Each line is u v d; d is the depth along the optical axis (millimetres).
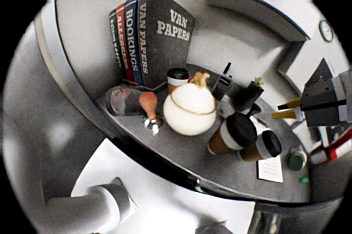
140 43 128
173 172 859
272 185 115
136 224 102
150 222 116
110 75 230
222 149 123
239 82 294
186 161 154
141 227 99
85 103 177
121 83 303
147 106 132
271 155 83
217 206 163
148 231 95
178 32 160
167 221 126
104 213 57
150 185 187
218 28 167
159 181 199
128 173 193
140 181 187
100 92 227
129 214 115
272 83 194
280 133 281
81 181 116
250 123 102
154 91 254
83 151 218
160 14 78
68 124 132
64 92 89
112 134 391
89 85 169
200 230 108
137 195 160
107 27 90
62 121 105
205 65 323
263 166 154
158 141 171
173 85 191
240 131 87
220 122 238
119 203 99
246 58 203
